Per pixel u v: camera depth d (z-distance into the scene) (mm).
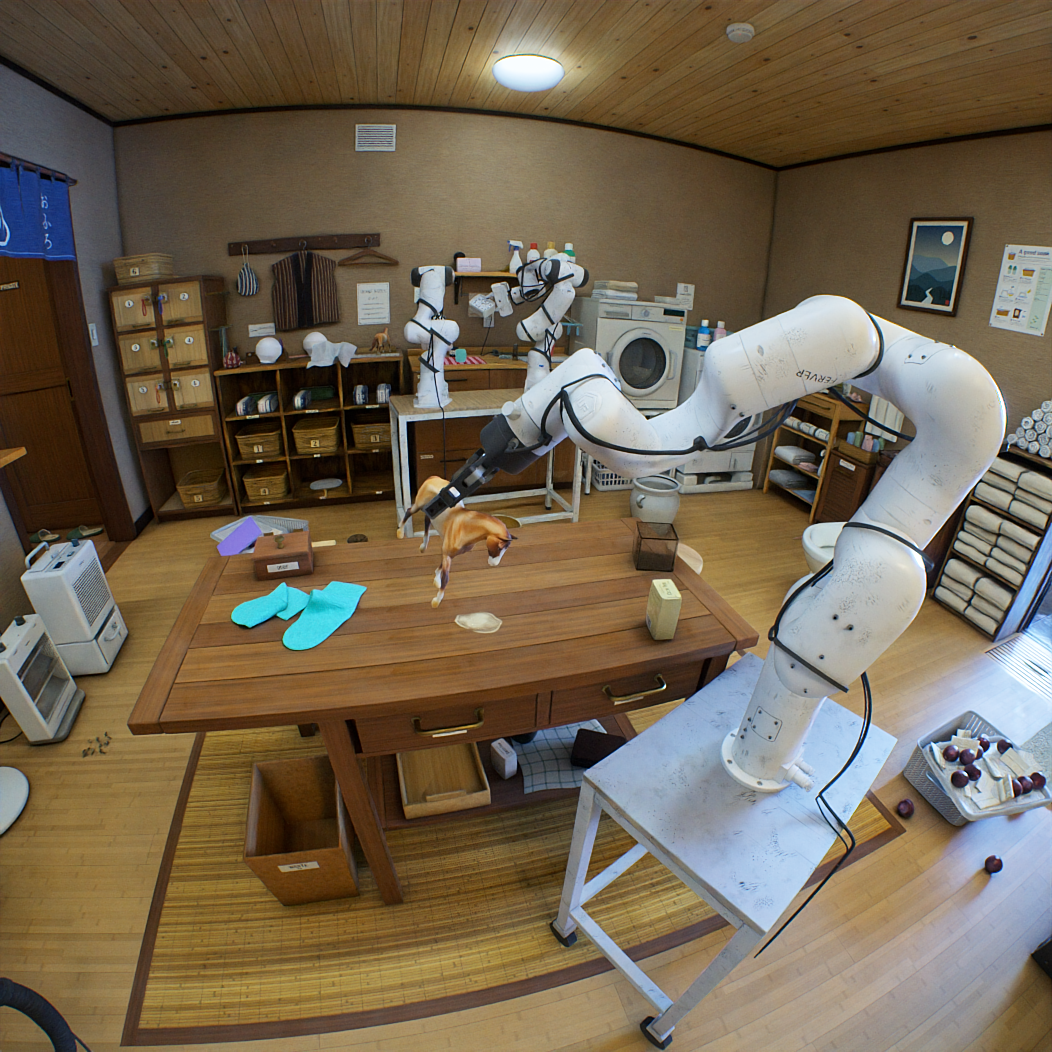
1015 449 1787
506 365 2856
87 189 1860
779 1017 769
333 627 823
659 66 1842
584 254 3142
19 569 1524
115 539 2492
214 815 1156
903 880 1014
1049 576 1828
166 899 917
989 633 1949
